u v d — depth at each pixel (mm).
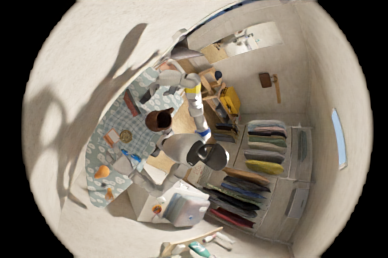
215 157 401
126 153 474
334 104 326
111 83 330
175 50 906
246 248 499
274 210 976
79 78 100
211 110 2445
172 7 136
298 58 751
